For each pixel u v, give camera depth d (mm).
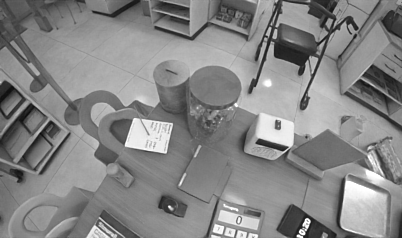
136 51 1845
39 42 1875
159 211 330
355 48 1757
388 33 1169
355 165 420
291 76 1872
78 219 293
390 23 1177
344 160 302
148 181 359
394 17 1161
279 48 1435
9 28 589
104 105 1456
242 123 456
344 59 1955
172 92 372
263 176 390
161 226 315
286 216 338
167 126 408
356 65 1647
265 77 1811
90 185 1102
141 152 390
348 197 369
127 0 2266
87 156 1207
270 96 1685
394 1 1135
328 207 358
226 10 2151
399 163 1357
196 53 1896
